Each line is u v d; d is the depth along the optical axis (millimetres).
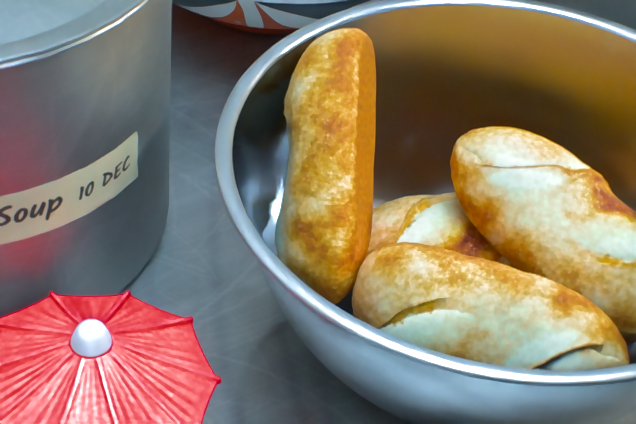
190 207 756
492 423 598
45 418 579
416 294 650
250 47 866
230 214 604
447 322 647
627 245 676
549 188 676
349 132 662
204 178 774
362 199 679
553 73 752
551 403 577
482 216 684
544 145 688
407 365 572
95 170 633
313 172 660
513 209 676
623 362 642
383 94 749
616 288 672
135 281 713
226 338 690
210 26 878
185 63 849
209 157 788
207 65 849
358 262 678
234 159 643
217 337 690
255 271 725
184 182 771
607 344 638
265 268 584
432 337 650
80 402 581
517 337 637
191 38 868
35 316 625
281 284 578
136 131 647
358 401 668
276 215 702
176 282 715
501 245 686
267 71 683
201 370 618
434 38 745
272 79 689
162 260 726
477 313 645
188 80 837
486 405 582
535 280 650
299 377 676
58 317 619
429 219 706
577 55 743
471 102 763
